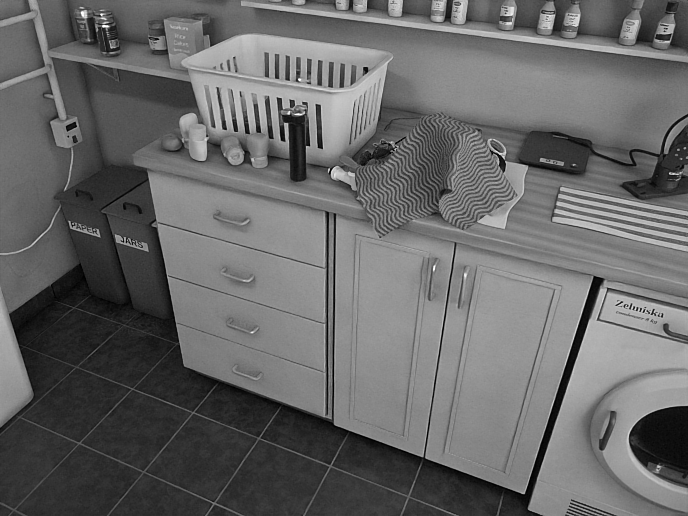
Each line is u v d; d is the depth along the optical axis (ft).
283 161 5.190
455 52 5.698
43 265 7.920
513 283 4.449
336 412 6.097
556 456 5.200
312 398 6.137
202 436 6.410
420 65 5.900
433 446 5.765
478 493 5.910
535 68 5.482
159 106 7.521
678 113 5.199
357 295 5.133
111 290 8.058
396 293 4.956
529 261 4.299
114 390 6.917
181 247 5.743
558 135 5.612
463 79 5.801
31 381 7.005
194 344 6.479
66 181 7.930
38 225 7.684
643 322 4.178
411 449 5.922
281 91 4.809
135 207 7.265
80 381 7.020
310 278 5.265
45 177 7.601
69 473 6.009
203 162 5.146
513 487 5.609
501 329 4.713
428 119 4.362
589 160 5.318
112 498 5.793
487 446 5.464
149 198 7.451
